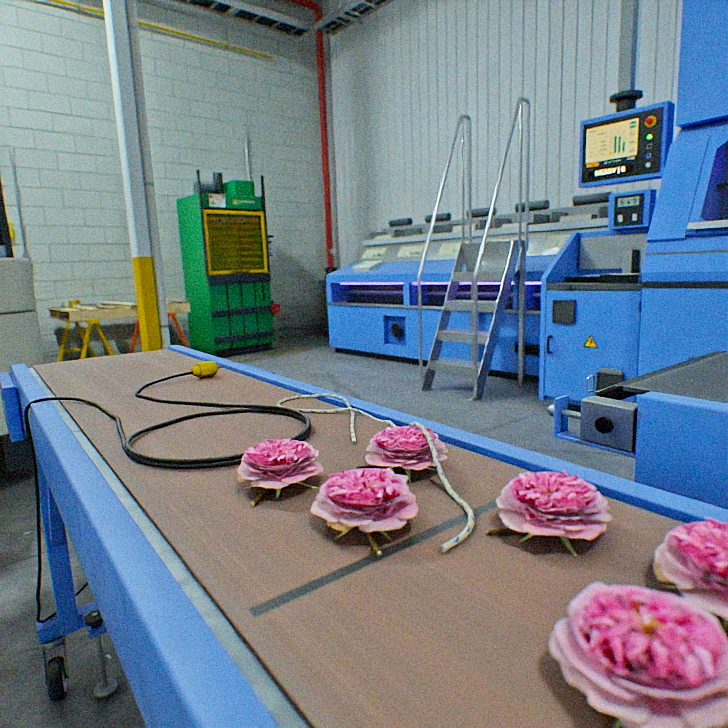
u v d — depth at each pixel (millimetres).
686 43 2888
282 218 7883
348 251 8327
